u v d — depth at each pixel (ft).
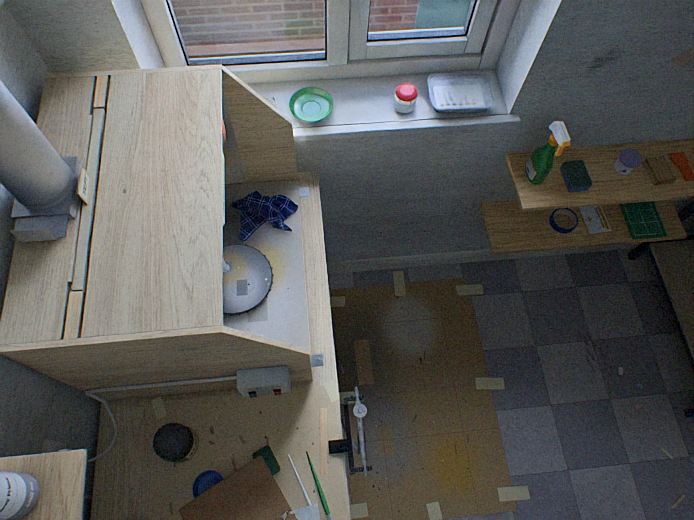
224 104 4.030
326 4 4.368
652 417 7.048
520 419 6.997
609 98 4.853
